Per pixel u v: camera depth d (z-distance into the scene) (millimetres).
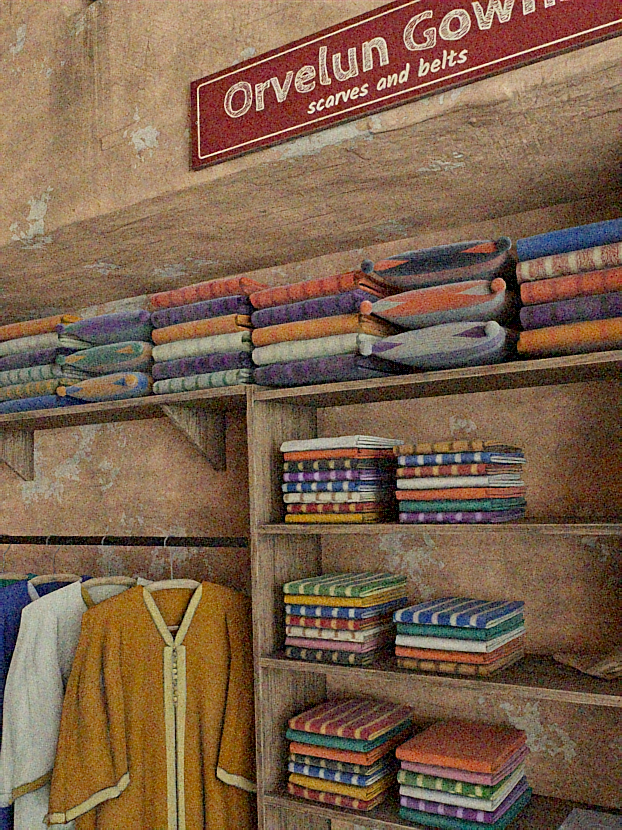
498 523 1595
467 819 1598
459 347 1646
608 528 1460
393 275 1736
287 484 1886
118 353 2179
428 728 1825
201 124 1634
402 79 1384
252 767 1963
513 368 1577
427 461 1687
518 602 1777
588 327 1506
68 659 2068
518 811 1685
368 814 1705
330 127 1472
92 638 1923
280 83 1529
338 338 1809
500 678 1592
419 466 1716
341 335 1816
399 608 1923
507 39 1283
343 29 1458
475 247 1639
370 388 1765
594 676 1581
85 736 1869
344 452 1797
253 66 1568
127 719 1931
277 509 1972
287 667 1821
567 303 1533
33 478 2783
